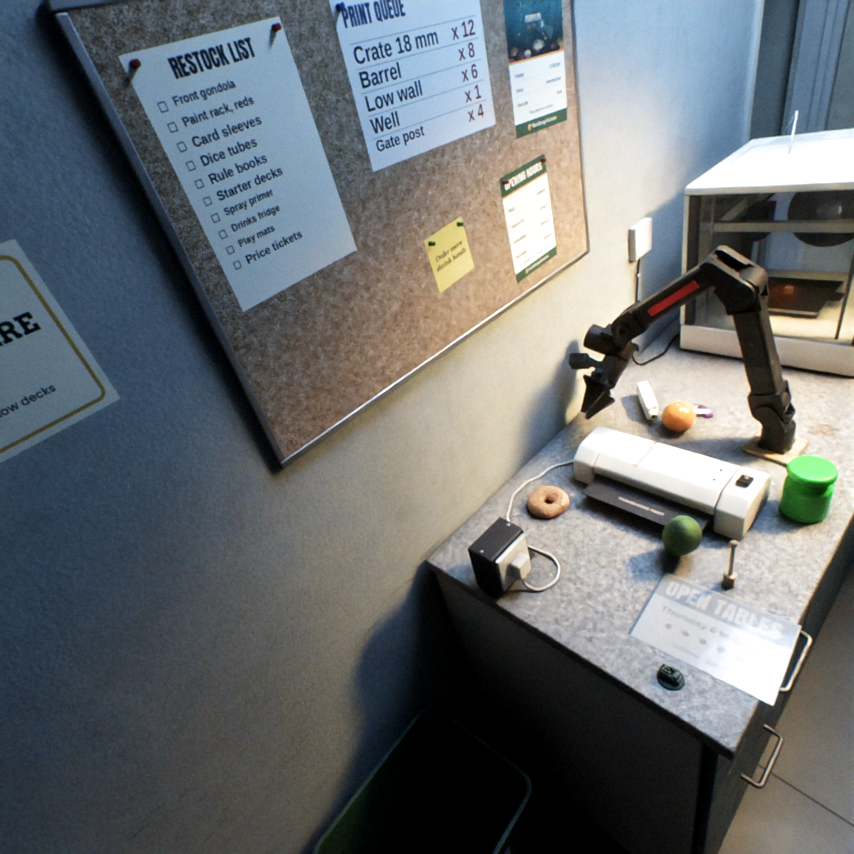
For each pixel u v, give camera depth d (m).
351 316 0.858
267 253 0.734
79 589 0.699
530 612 0.994
